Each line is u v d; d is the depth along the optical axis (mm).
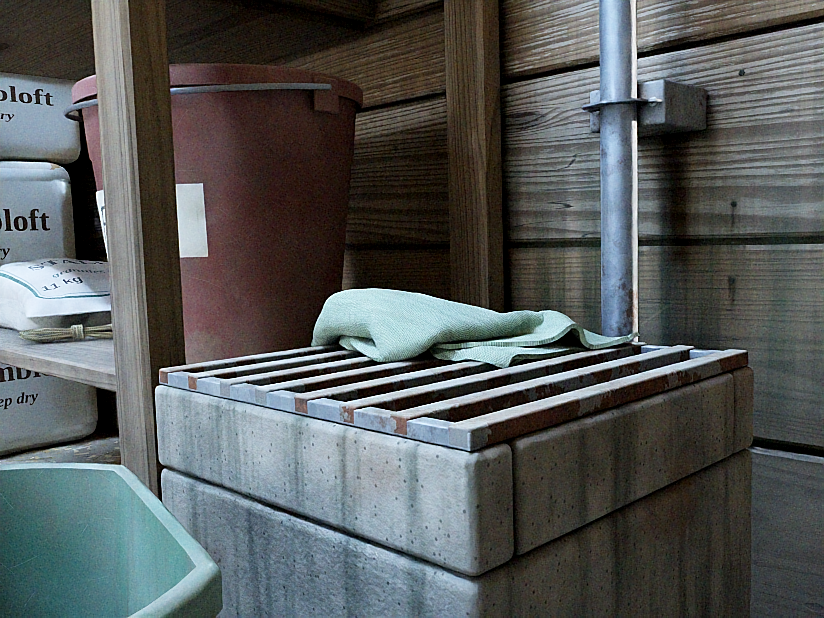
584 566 465
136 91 649
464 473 395
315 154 829
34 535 502
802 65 739
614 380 510
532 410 432
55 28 1028
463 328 616
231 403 542
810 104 737
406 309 624
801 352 762
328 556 478
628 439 492
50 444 1735
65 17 980
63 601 501
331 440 466
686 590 556
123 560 474
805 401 764
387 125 1127
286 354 679
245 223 797
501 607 412
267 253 812
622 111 746
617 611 493
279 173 804
